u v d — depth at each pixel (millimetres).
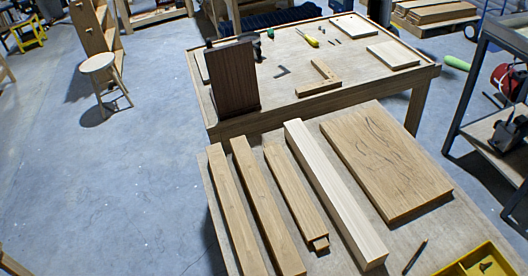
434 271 570
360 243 590
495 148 1533
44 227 1675
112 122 2405
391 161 773
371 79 1067
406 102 2260
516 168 1432
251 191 718
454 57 2549
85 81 2988
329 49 1272
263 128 1025
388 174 744
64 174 2009
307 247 648
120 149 2154
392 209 670
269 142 874
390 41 1257
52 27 4667
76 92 2844
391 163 768
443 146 1813
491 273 538
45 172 2038
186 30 3624
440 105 2202
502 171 1433
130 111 2491
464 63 2488
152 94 2645
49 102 2774
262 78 1148
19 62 3731
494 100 2192
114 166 2030
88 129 2370
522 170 1417
